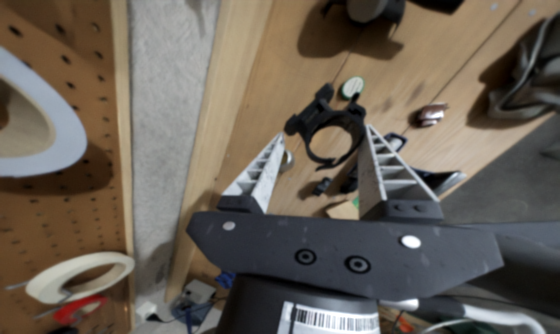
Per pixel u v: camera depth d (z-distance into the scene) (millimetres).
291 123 106
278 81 312
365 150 95
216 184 458
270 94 325
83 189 196
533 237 380
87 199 206
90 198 208
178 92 241
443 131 292
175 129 273
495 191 960
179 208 414
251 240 58
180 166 332
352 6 210
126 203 253
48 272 193
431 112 273
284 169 358
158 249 444
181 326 949
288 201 432
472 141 290
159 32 184
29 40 115
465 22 230
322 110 102
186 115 275
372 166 79
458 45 242
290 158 329
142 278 463
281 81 311
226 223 63
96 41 139
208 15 215
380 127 310
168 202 366
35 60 121
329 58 280
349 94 289
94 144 179
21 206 160
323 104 97
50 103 104
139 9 162
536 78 220
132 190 273
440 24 236
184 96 252
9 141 111
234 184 88
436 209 56
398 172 76
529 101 224
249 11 240
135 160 247
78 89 147
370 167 82
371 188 76
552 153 808
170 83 225
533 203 946
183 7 189
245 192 100
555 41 207
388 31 251
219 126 332
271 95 326
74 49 132
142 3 161
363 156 97
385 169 75
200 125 300
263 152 105
